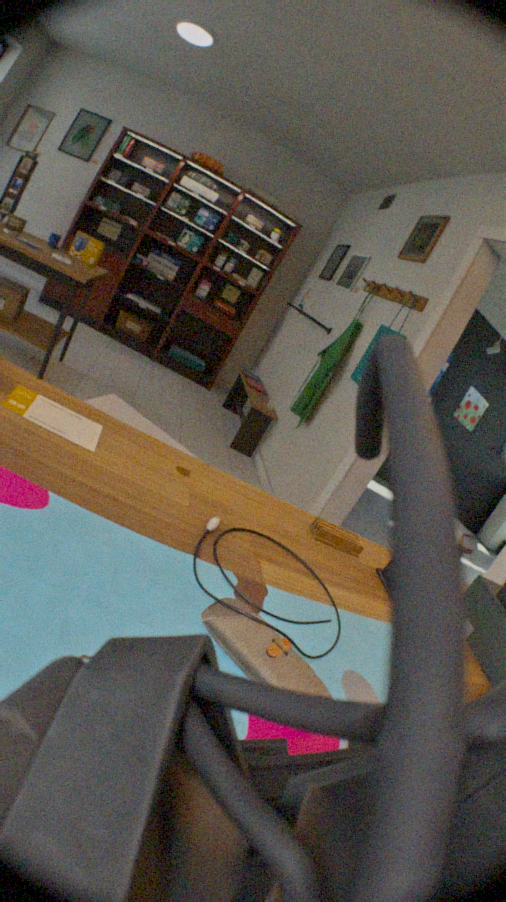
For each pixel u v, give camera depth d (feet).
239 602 1.518
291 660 1.352
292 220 13.064
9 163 11.131
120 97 11.026
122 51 9.003
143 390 11.675
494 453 20.244
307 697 0.178
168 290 14.496
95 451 1.911
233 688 0.197
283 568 2.031
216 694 0.201
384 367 0.170
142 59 9.351
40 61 9.413
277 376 13.205
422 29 3.658
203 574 1.642
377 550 2.917
